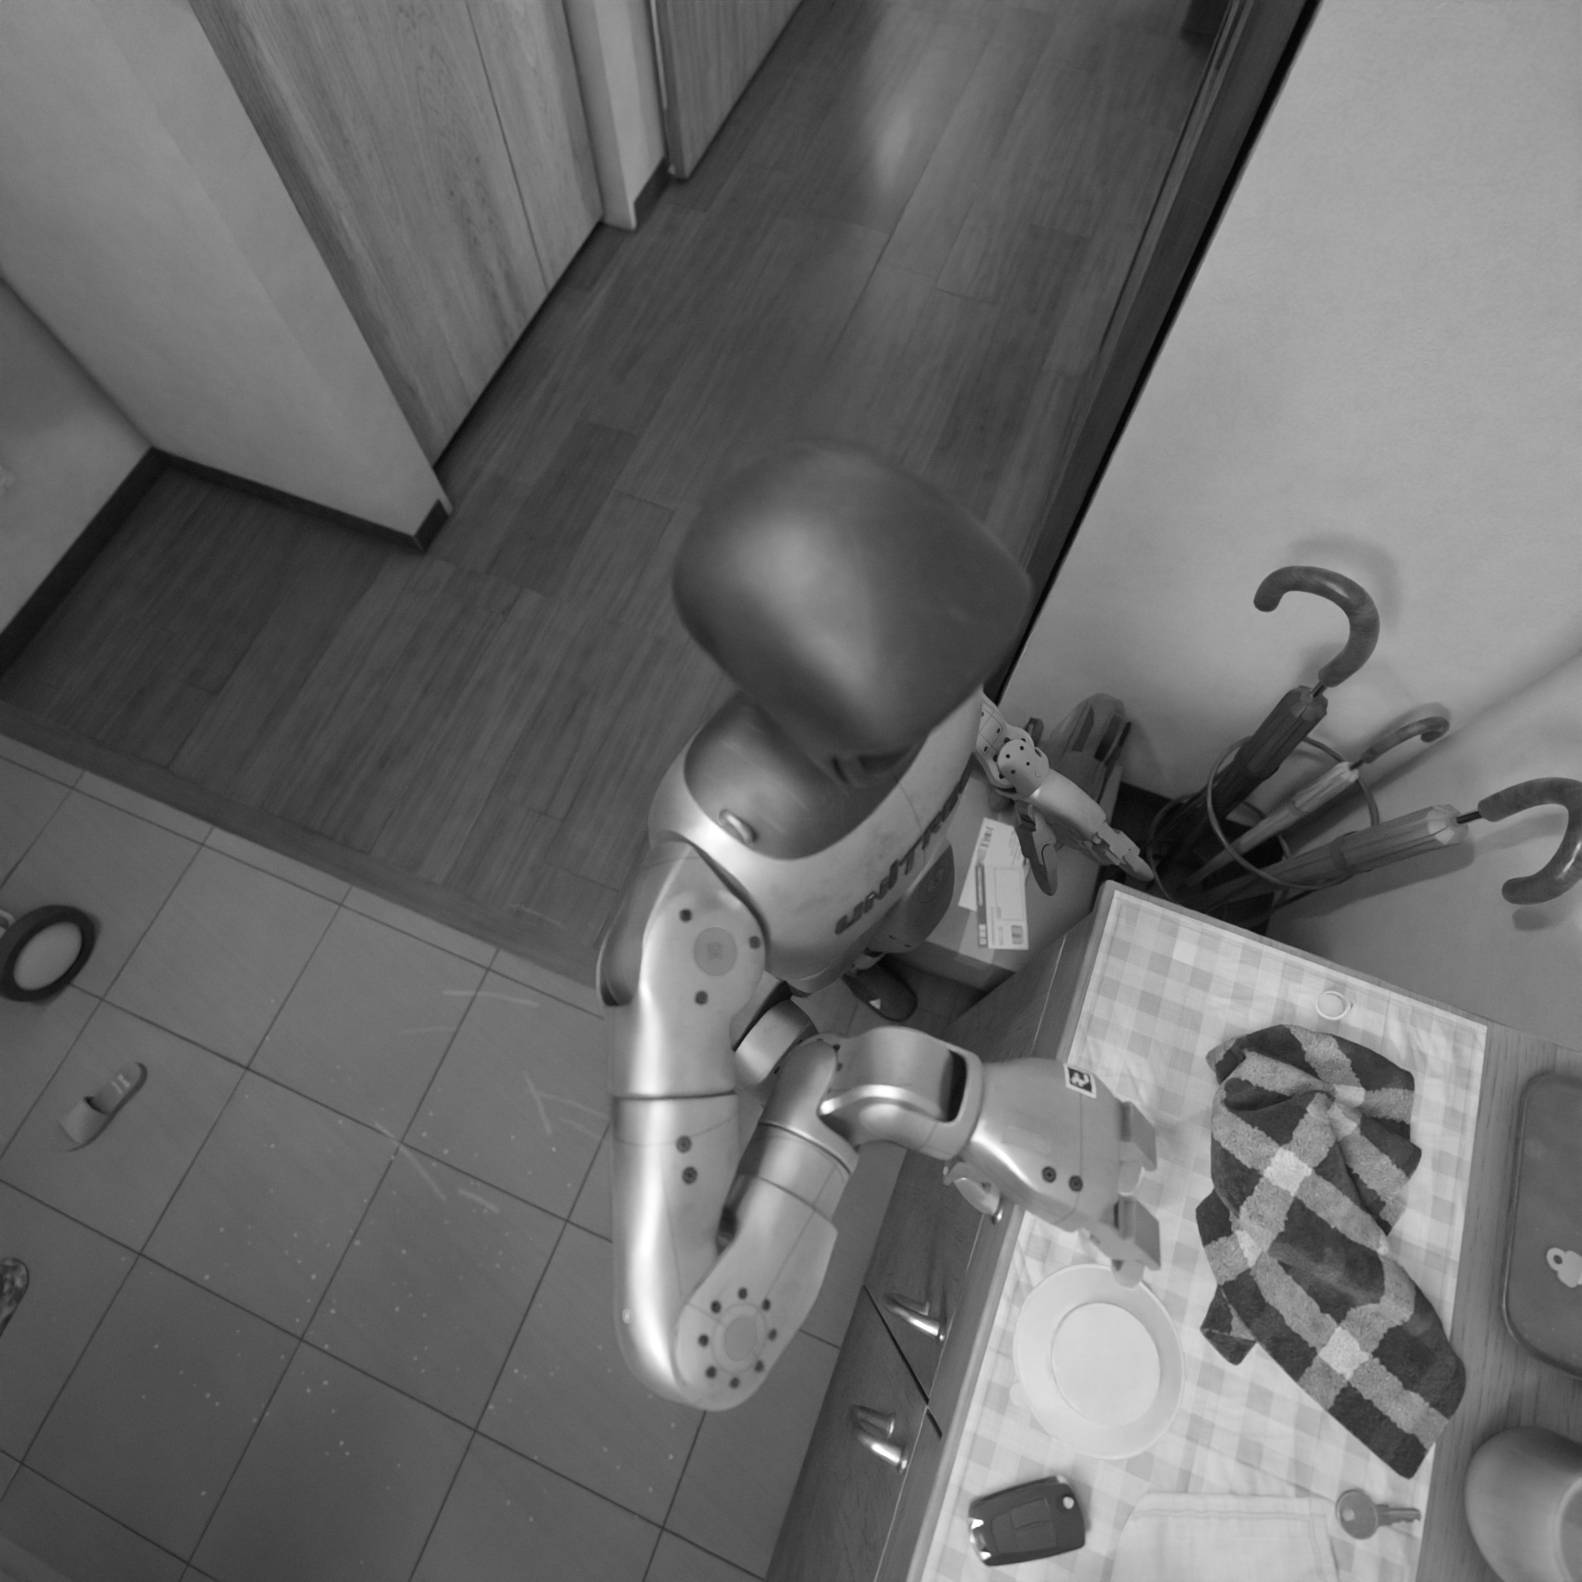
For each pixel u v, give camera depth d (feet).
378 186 5.093
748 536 1.122
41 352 5.587
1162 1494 1.863
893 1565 2.067
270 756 5.794
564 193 6.771
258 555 6.367
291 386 5.065
